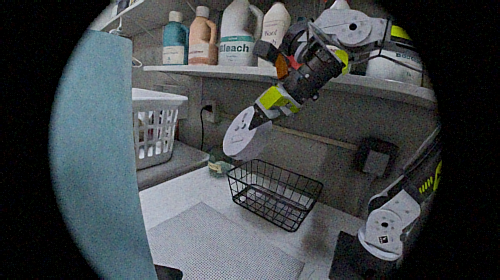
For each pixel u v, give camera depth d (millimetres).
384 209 258
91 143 88
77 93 74
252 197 524
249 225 413
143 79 1372
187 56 750
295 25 288
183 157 739
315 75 286
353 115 591
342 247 350
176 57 737
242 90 839
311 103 668
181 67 618
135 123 508
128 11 811
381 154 486
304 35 276
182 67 615
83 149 83
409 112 487
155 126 569
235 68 486
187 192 508
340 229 426
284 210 472
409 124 494
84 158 84
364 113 569
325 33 256
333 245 373
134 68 1438
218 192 528
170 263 291
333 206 695
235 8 523
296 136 730
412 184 225
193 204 461
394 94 341
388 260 248
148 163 604
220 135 985
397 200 244
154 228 357
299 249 358
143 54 1309
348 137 615
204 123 1041
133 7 762
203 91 992
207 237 361
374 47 263
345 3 353
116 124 110
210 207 456
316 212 487
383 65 324
